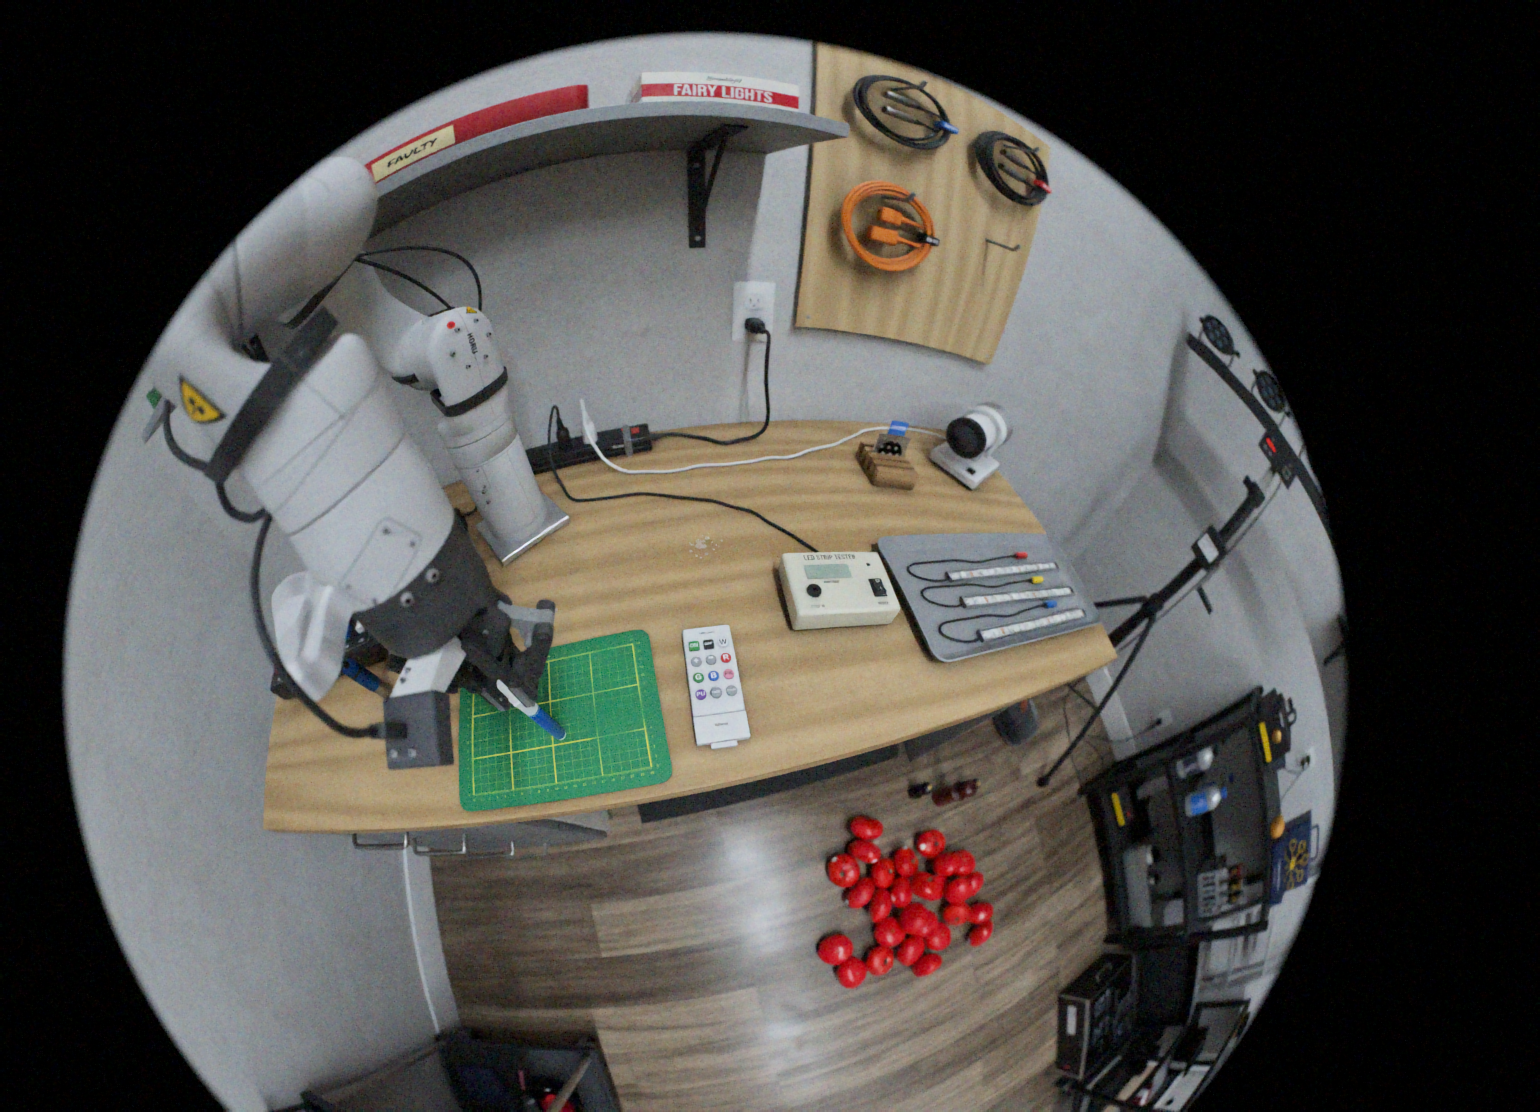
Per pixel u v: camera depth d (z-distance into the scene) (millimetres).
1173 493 633
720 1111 752
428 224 166
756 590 471
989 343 454
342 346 58
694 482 559
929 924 944
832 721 403
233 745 411
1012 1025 780
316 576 106
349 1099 238
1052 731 1280
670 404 597
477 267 273
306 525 85
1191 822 572
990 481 605
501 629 203
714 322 461
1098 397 513
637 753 386
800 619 419
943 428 696
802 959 998
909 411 655
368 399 79
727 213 281
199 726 311
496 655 224
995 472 623
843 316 445
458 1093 585
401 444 106
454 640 189
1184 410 380
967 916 943
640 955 1008
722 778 379
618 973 980
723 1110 754
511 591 476
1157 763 736
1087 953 844
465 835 594
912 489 569
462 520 503
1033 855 1075
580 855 1137
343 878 671
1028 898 1007
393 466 104
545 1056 705
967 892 932
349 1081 286
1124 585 1056
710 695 405
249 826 406
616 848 1150
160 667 201
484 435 345
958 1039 802
